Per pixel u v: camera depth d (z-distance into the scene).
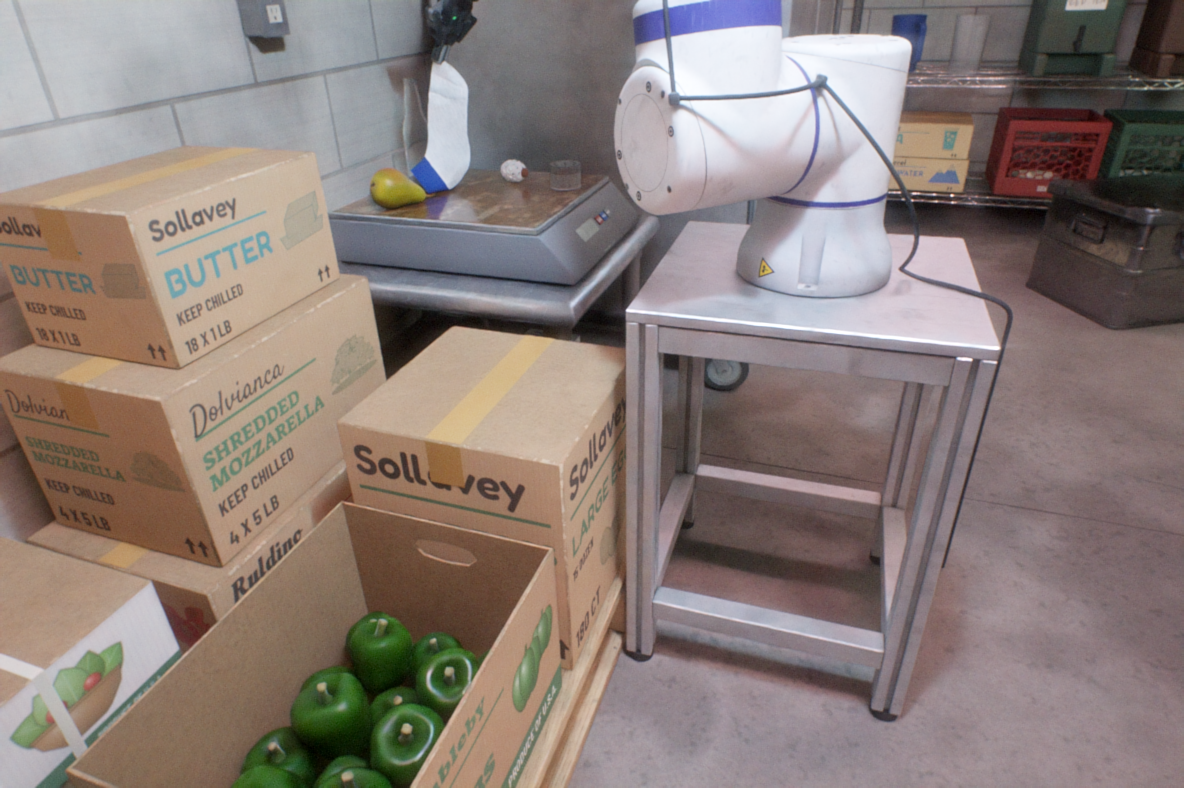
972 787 1.005
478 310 1.280
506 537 0.898
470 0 1.313
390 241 1.372
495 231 1.290
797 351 0.865
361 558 1.010
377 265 1.425
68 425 0.911
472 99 1.769
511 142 1.786
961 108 3.190
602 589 1.106
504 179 1.575
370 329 1.174
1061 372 2.002
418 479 0.940
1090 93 3.012
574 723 1.084
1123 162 2.980
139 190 0.878
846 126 0.827
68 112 1.073
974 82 3.130
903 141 2.943
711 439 1.769
